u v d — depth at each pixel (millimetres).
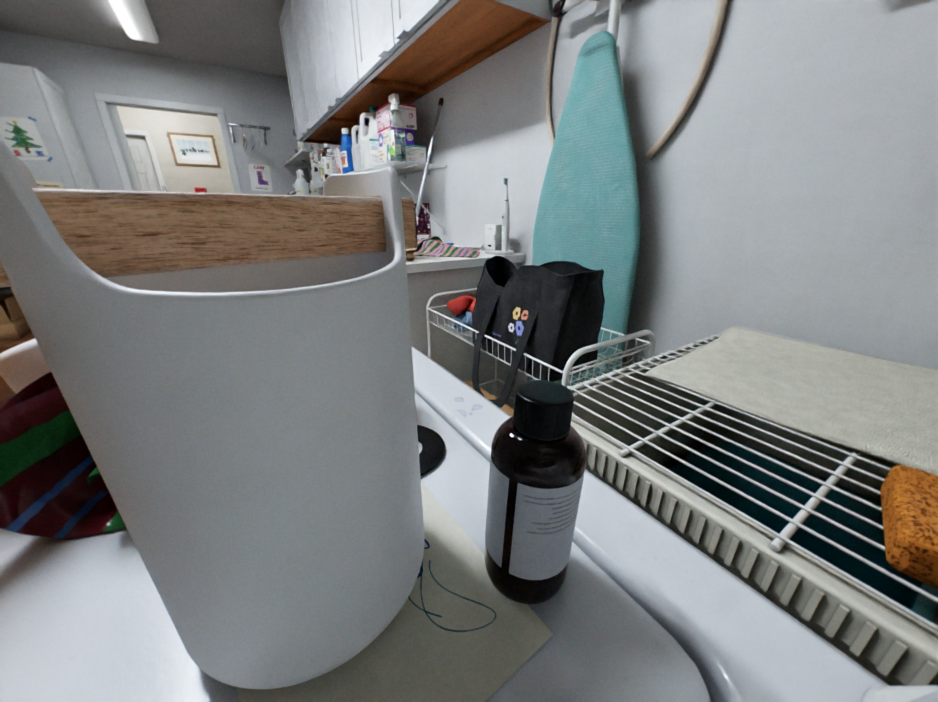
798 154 666
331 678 156
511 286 858
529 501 160
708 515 299
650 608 190
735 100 729
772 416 412
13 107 2621
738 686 154
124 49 3158
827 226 653
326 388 109
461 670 159
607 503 250
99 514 239
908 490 264
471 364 1399
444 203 1768
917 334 590
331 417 113
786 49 652
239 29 2822
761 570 272
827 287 670
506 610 182
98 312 84
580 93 913
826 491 314
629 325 1037
